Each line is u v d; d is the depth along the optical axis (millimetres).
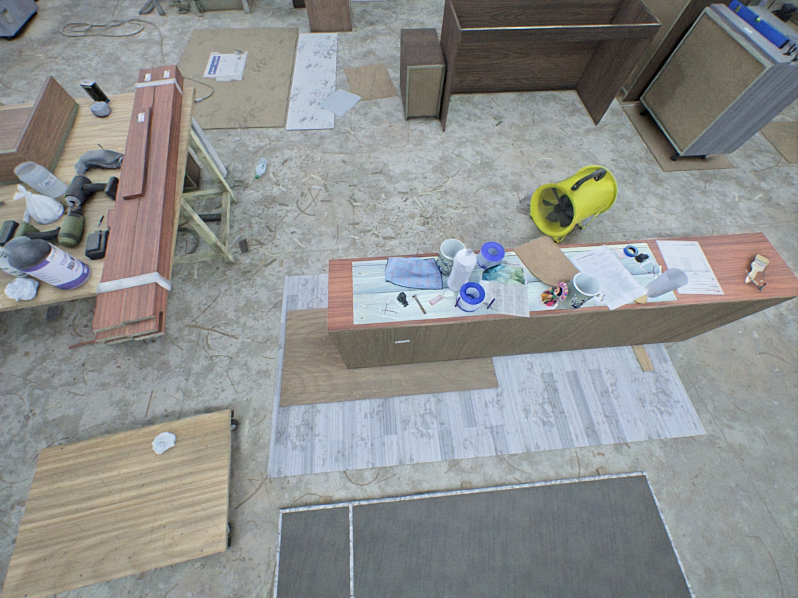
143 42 3315
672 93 2525
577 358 1827
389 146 2637
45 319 1890
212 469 1420
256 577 1365
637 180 2500
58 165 1480
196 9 3657
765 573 1398
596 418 1679
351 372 1758
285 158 2552
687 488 1542
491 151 2628
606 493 1497
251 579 1362
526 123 2803
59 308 1907
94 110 1612
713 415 1699
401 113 2840
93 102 1699
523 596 1323
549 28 2090
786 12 3272
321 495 1505
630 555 1391
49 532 1307
